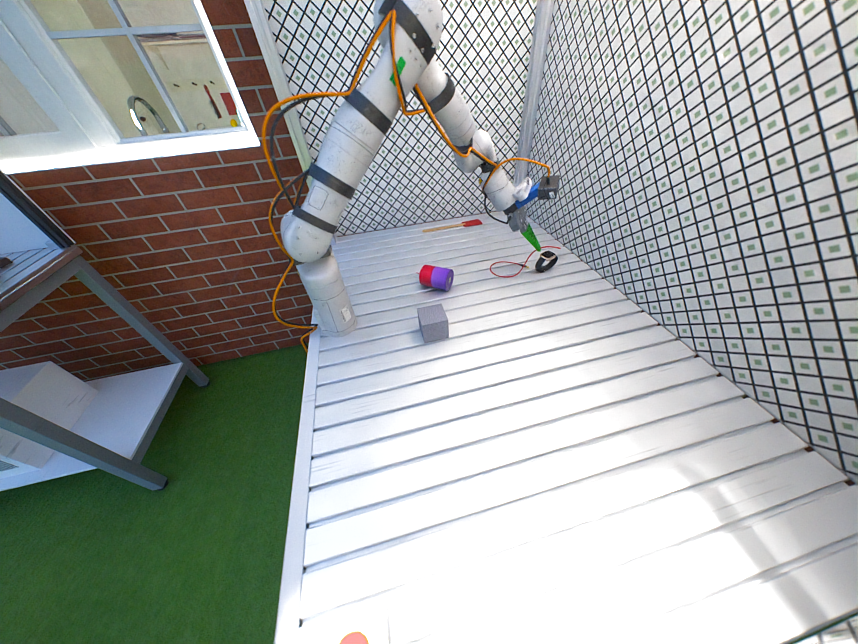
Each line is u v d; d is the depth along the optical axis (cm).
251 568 101.0
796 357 50.1
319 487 51.4
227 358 174.6
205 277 138.4
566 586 40.2
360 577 41.3
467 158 72.0
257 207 123.8
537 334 74.7
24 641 90.9
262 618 91.6
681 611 37.8
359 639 31.6
